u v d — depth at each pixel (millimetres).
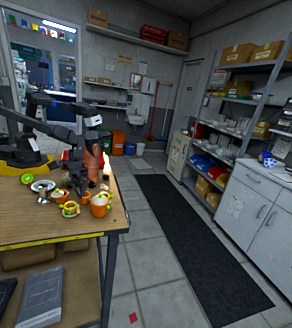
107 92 3353
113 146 3551
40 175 903
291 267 1339
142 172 3146
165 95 3751
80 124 3440
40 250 1129
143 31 2881
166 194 2590
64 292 1023
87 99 3294
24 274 1081
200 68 3020
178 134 2935
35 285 994
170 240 1792
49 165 617
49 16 2640
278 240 1416
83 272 1140
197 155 2711
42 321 868
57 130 555
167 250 1676
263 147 1966
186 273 1488
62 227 618
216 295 1366
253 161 1767
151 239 1769
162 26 3168
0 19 2510
